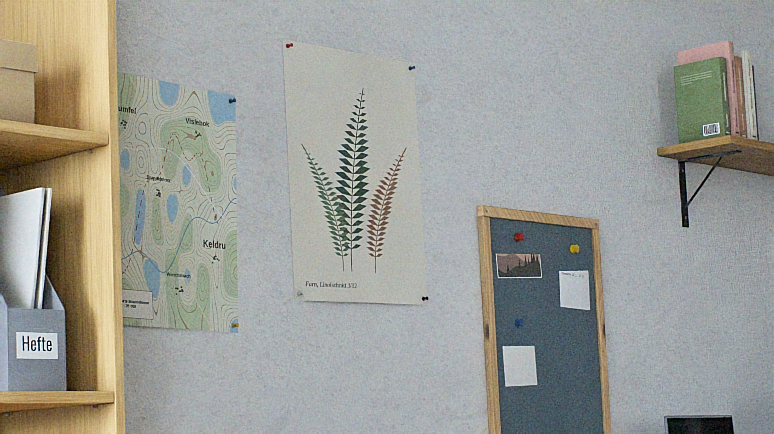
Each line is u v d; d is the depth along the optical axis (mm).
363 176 3293
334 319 3192
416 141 3424
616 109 3956
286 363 3088
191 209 2964
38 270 2386
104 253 2435
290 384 3089
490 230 3545
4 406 2352
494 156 3603
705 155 4068
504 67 3667
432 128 3467
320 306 3169
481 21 3629
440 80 3505
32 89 2400
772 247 4393
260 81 3129
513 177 3642
